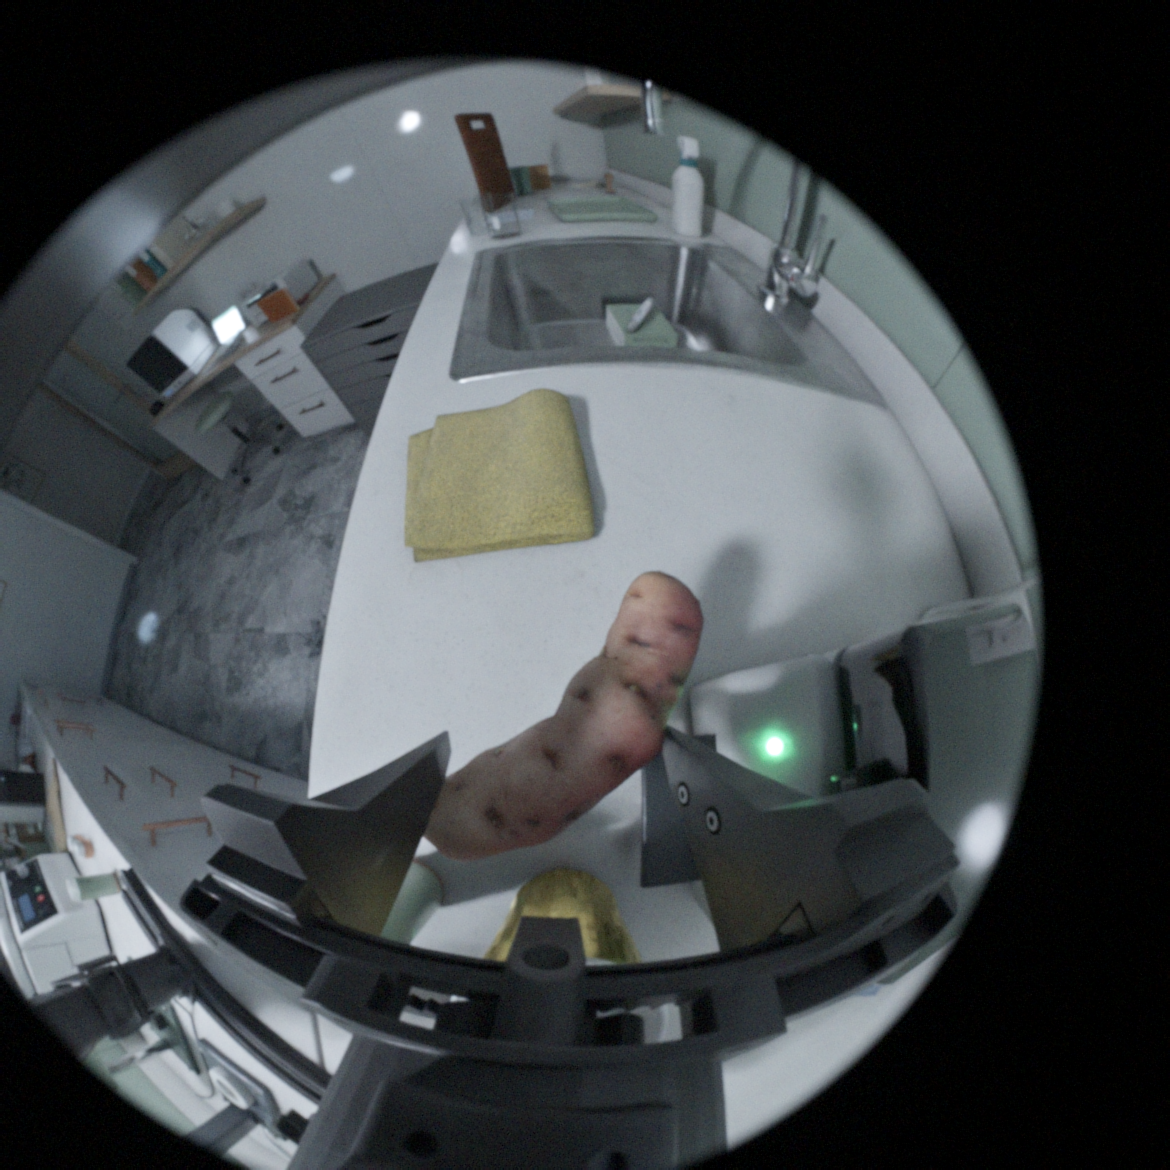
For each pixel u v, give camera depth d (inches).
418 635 8.49
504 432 8.67
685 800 3.29
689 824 3.16
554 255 14.31
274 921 1.97
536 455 7.93
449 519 8.33
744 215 7.02
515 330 18.66
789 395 7.01
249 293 42.12
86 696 66.33
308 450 68.80
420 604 8.69
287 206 26.07
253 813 2.05
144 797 20.77
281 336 40.66
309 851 2.25
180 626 68.19
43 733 20.84
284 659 54.39
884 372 4.76
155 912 8.68
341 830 2.64
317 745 8.54
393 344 38.28
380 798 3.21
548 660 7.46
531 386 9.74
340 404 58.54
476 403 10.14
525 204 19.23
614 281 15.28
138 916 8.48
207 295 40.08
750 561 6.56
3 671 40.44
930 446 3.90
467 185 26.67
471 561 8.60
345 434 66.13
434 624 8.44
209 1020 6.83
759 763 3.76
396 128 14.64
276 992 6.84
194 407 64.34
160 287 29.43
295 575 58.54
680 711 6.36
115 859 10.79
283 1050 5.63
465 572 8.57
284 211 26.95
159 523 90.52
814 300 6.54
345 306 38.10
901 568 4.83
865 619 5.16
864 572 5.35
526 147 18.37
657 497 7.63
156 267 23.72
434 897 6.08
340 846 2.60
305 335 41.79
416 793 3.87
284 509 65.08
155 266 23.40
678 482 7.56
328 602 54.45
